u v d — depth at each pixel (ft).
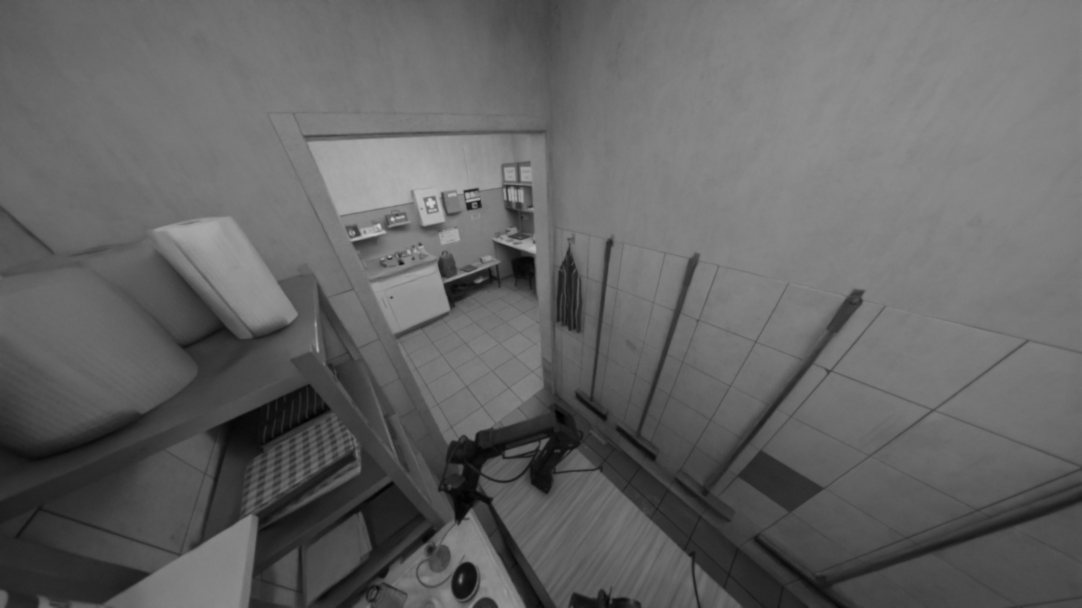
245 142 2.019
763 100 2.090
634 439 5.137
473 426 6.727
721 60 2.186
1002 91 1.341
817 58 1.790
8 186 1.449
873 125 1.721
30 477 0.869
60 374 0.884
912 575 2.507
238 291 1.437
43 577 0.928
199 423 1.089
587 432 6.370
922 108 1.551
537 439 2.226
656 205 3.161
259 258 1.558
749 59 2.054
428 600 2.004
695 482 4.423
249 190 2.137
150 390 1.106
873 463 2.431
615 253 3.926
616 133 3.179
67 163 1.548
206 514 1.808
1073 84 1.200
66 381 0.897
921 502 2.255
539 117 3.687
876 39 1.578
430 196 10.107
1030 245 1.446
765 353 2.836
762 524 3.720
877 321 2.065
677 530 4.558
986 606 2.154
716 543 4.353
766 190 2.308
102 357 0.979
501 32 2.955
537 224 4.923
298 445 1.975
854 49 1.656
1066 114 1.239
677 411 4.185
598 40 2.888
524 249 11.429
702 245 2.931
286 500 1.669
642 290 3.810
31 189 1.500
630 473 5.470
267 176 2.177
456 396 7.626
